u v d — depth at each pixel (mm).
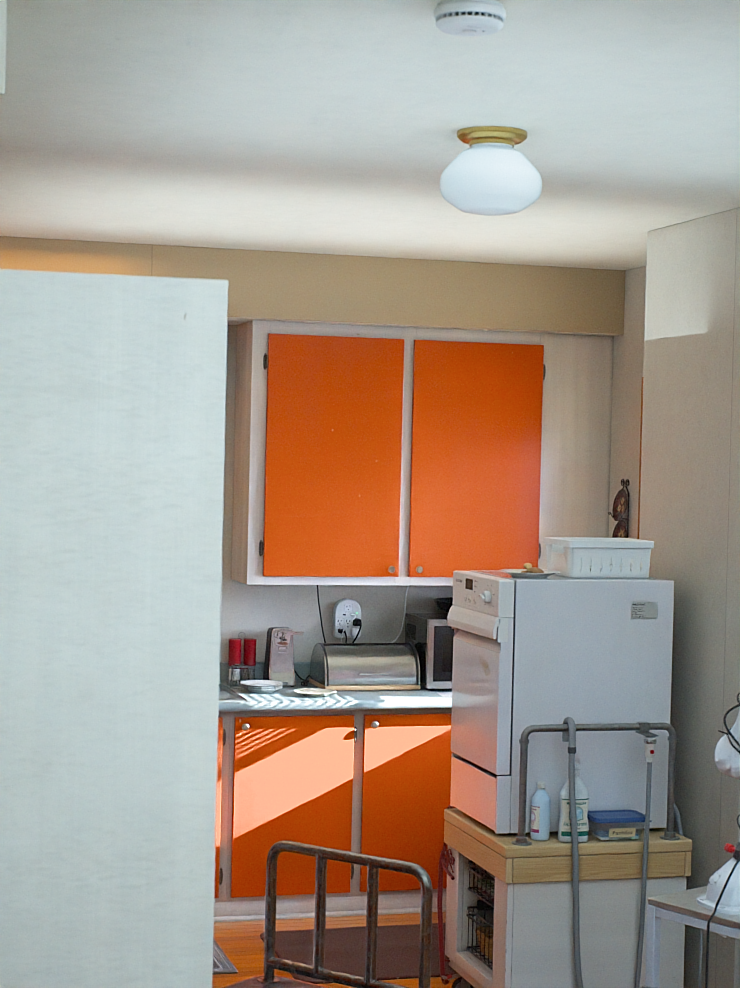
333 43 3512
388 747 7156
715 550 5714
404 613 7714
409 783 7183
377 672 7403
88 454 2664
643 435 6248
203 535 2713
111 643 2680
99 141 4693
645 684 5778
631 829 5648
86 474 2664
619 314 7529
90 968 2684
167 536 2698
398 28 3376
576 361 7592
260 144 4680
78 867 2675
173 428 2697
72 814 2671
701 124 4258
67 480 2657
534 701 5678
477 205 4360
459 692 6002
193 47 3576
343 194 5540
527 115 4198
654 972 4291
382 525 7363
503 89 3910
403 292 7276
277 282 7136
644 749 5783
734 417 5607
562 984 5600
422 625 7480
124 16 3334
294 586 7612
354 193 5514
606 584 5734
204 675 2719
